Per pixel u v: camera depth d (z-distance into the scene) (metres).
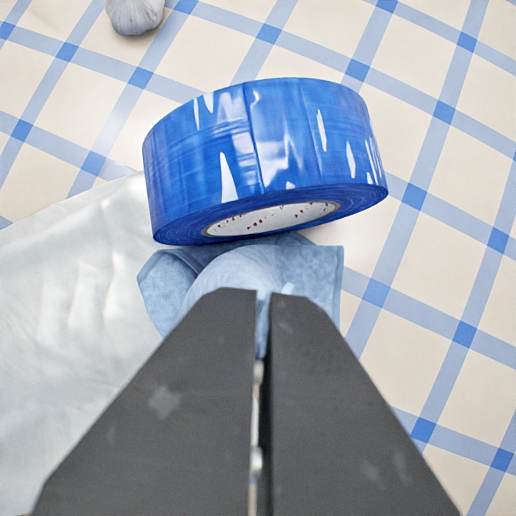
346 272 0.275
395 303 0.273
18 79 0.290
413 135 0.285
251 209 0.166
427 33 0.295
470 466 0.260
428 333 0.271
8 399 0.244
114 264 0.265
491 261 0.276
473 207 0.280
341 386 0.074
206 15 0.295
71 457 0.052
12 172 0.282
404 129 0.286
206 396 0.067
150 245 0.258
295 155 0.142
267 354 0.087
